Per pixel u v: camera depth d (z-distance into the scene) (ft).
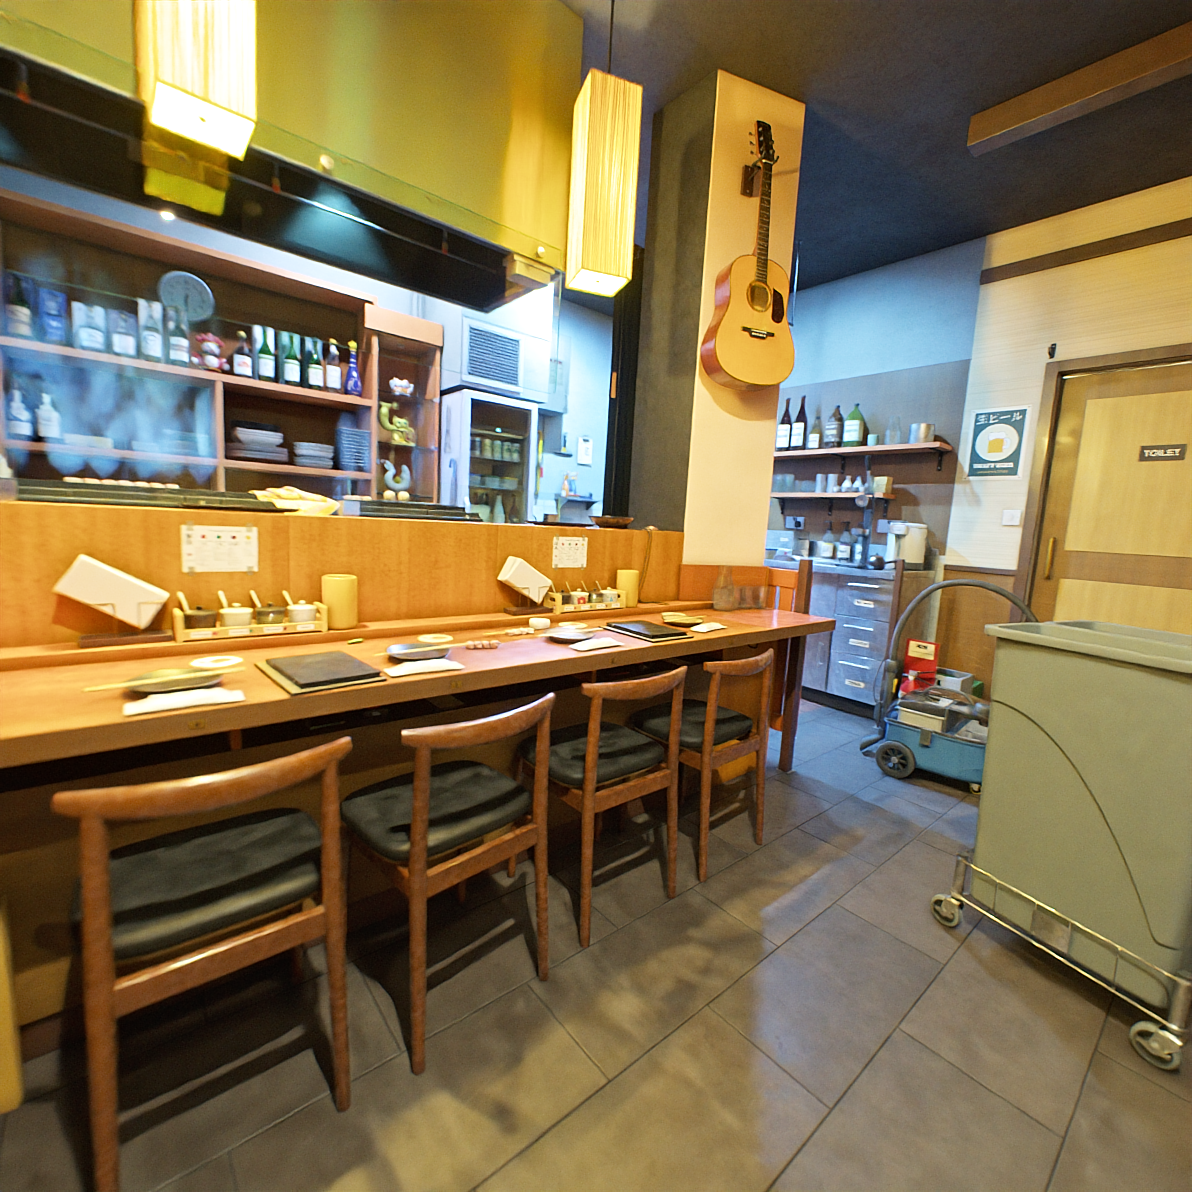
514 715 3.817
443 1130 3.274
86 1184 2.901
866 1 6.230
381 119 5.415
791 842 6.561
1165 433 9.292
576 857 6.040
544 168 6.595
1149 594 9.515
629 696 4.708
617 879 5.704
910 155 8.724
